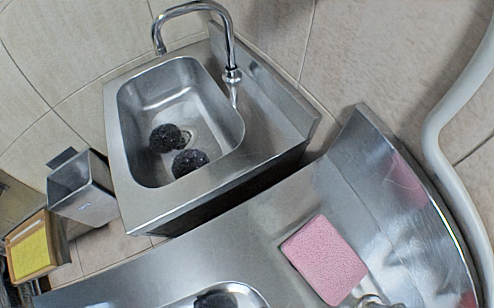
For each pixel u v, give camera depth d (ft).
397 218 0.691
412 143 0.576
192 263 0.784
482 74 0.207
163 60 1.626
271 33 1.045
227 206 1.445
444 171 0.422
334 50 0.725
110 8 1.097
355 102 0.769
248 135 1.185
